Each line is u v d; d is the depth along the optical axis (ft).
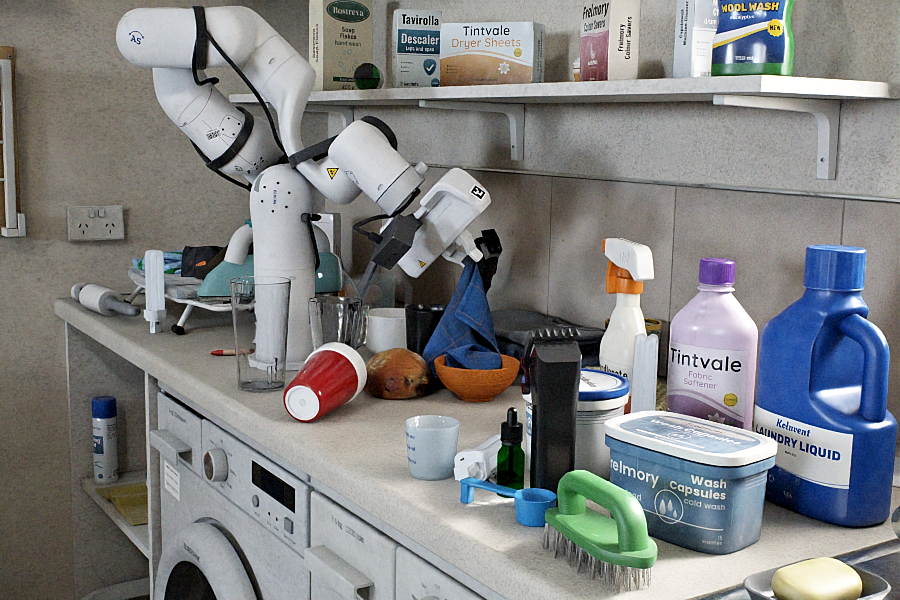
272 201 5.468
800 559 3.246
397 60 6.347
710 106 5.246
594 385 3.912
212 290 6.173
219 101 5.529
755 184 5.046
